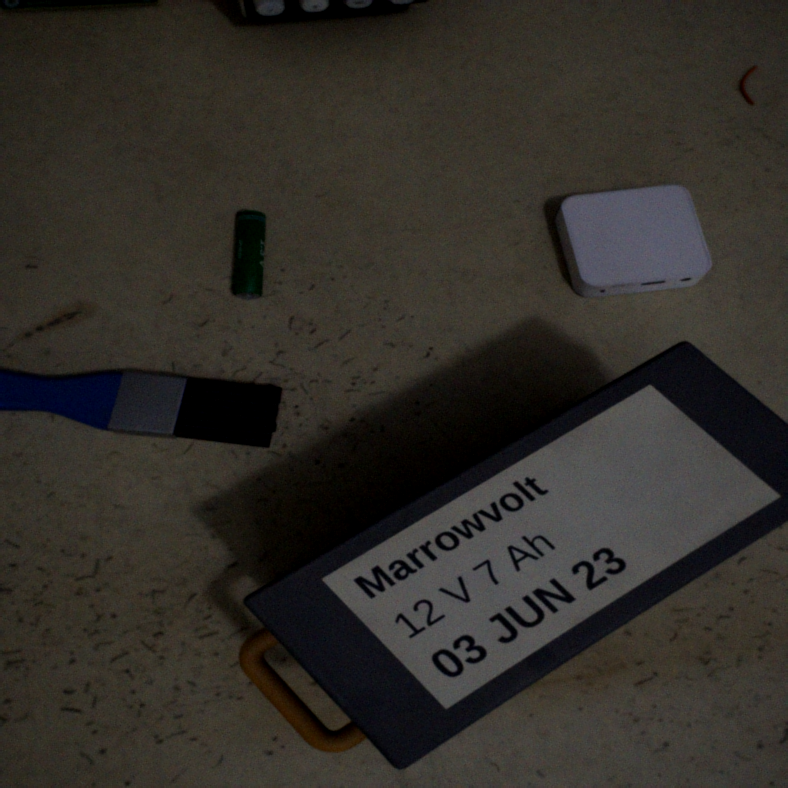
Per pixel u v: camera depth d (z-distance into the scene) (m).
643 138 0.423
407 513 0.274
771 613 0.361
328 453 0.377
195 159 0.415
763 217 0.412
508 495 0.275
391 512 0.274
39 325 0.391
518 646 0.263
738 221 0.411
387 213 0.409
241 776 0.341
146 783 0.340
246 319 0.393
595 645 0.356
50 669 0.350
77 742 0.343
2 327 0.390
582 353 0.392
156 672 0.351
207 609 0.358
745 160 0.420
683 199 0.395
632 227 0.391
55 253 0.401
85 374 0.385
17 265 0.399
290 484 0.372
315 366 0.388
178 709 0.347
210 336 0.391
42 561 0.362
